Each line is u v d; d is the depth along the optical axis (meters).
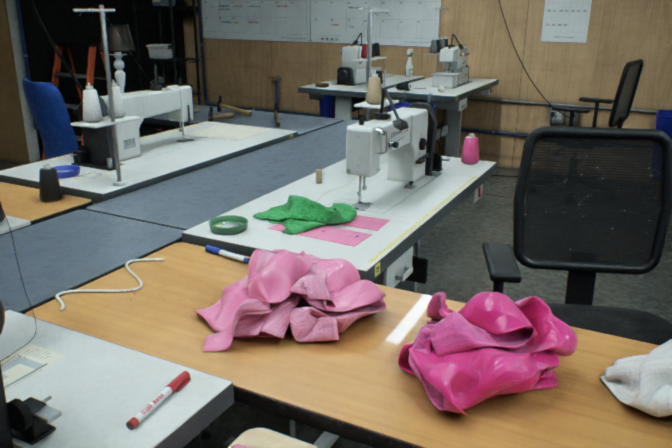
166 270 1.478
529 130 5.349
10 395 0.970
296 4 5.993
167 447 0.886
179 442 0.909
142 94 2.453
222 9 6.382
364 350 1.145
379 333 1.205
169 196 2.043
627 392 1.013
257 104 6.523
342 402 0.995
